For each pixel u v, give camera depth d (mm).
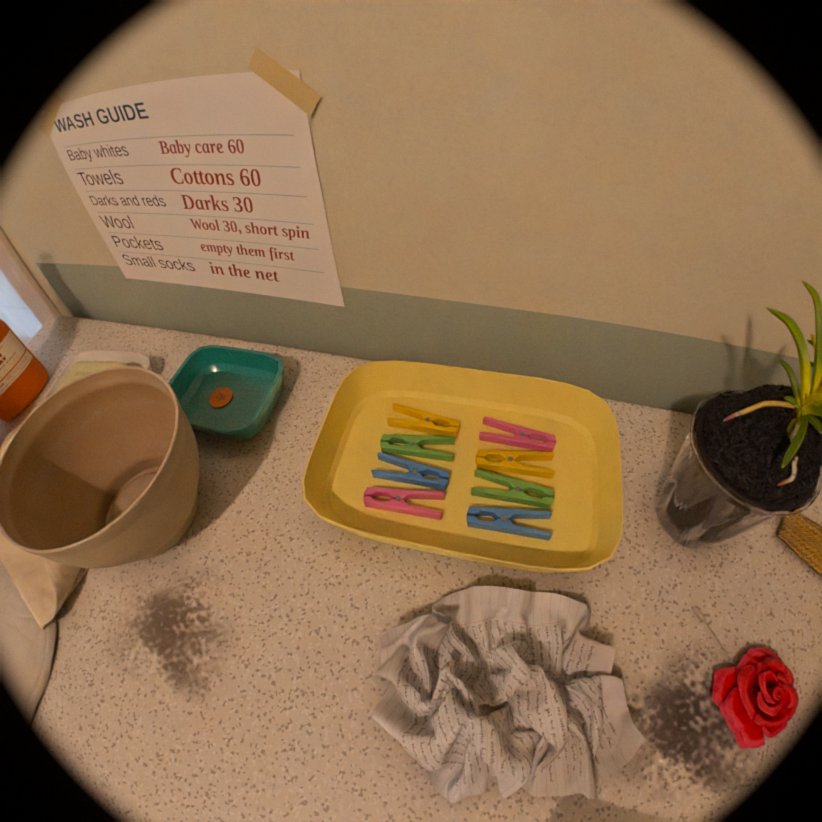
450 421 406
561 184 294
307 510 376
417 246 366
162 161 351
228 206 376
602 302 362
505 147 284
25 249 492
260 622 323
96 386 347
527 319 398
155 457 397
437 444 403
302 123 301
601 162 274
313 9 238
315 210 360
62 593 319
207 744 275
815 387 208
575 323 387
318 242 386
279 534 364
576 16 211
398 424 412
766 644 289
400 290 409
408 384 433
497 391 415
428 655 292
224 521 373
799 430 209
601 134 260
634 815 237
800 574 315
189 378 453
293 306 463
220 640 316
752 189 255
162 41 265
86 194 397
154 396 360
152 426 384
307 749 273
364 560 348
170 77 289
